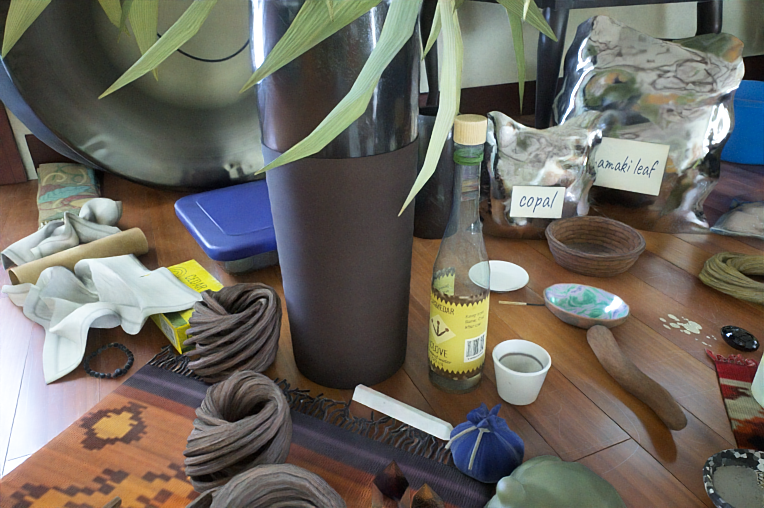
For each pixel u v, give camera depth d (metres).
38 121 0.969
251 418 0.434
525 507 0.365
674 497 0.461
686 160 0.825
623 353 0.625
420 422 0.521
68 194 1.009
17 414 0.552
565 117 0.903
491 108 1.495
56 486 0.472
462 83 1.445
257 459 0.435
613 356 0.584
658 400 0.528
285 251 0.520
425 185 0.838
